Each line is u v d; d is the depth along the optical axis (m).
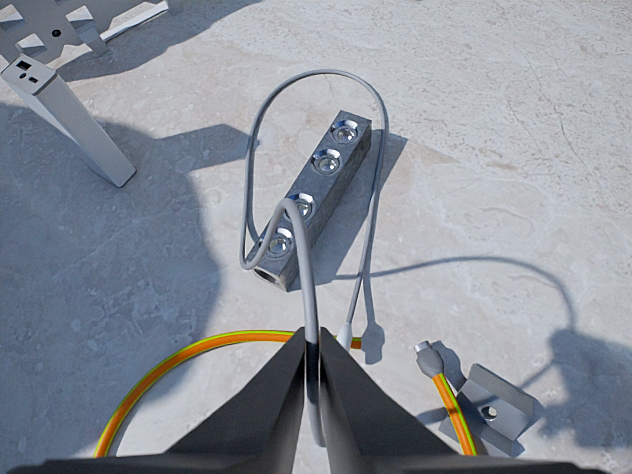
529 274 0.275
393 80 0.358
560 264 0.276
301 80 0.367
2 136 0.375
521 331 0.260
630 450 0.224
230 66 0.383
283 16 0.408
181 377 0.266
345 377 0.092
